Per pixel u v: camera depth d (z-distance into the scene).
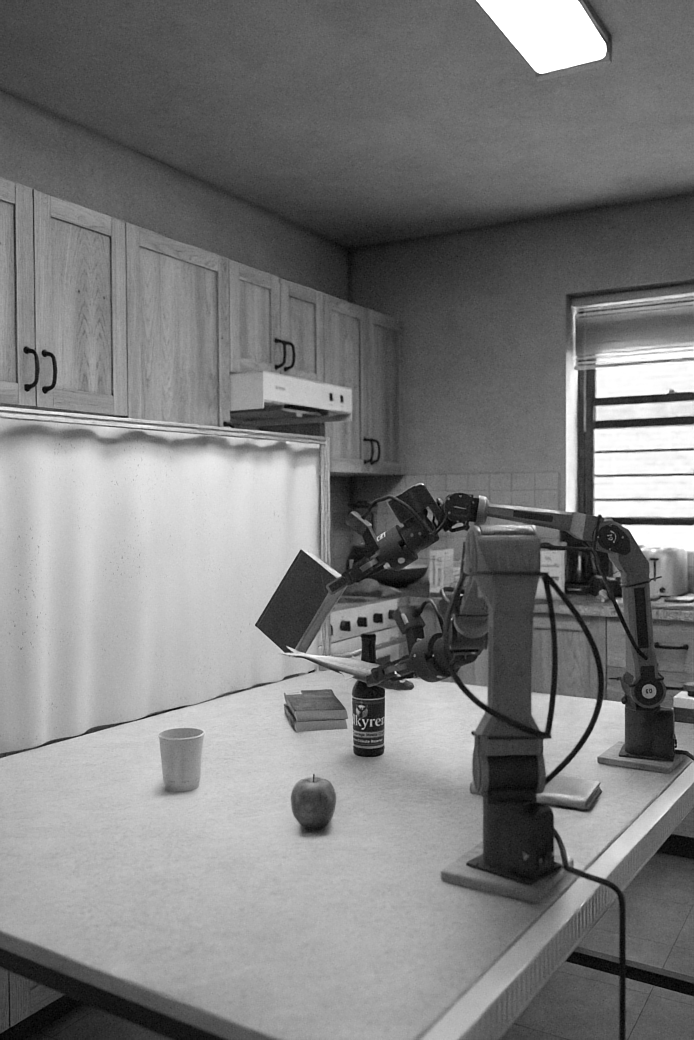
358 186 3.700
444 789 1.544
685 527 10.648
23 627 1.811
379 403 4.227
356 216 4.092
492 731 1.163
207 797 1.510
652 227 3.885
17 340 2.468
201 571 2.227
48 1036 2.267
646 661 1.667
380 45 2.552
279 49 2.571
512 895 1.122
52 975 1.013
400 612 1.590
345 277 4.591
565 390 4.088
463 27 2.457
